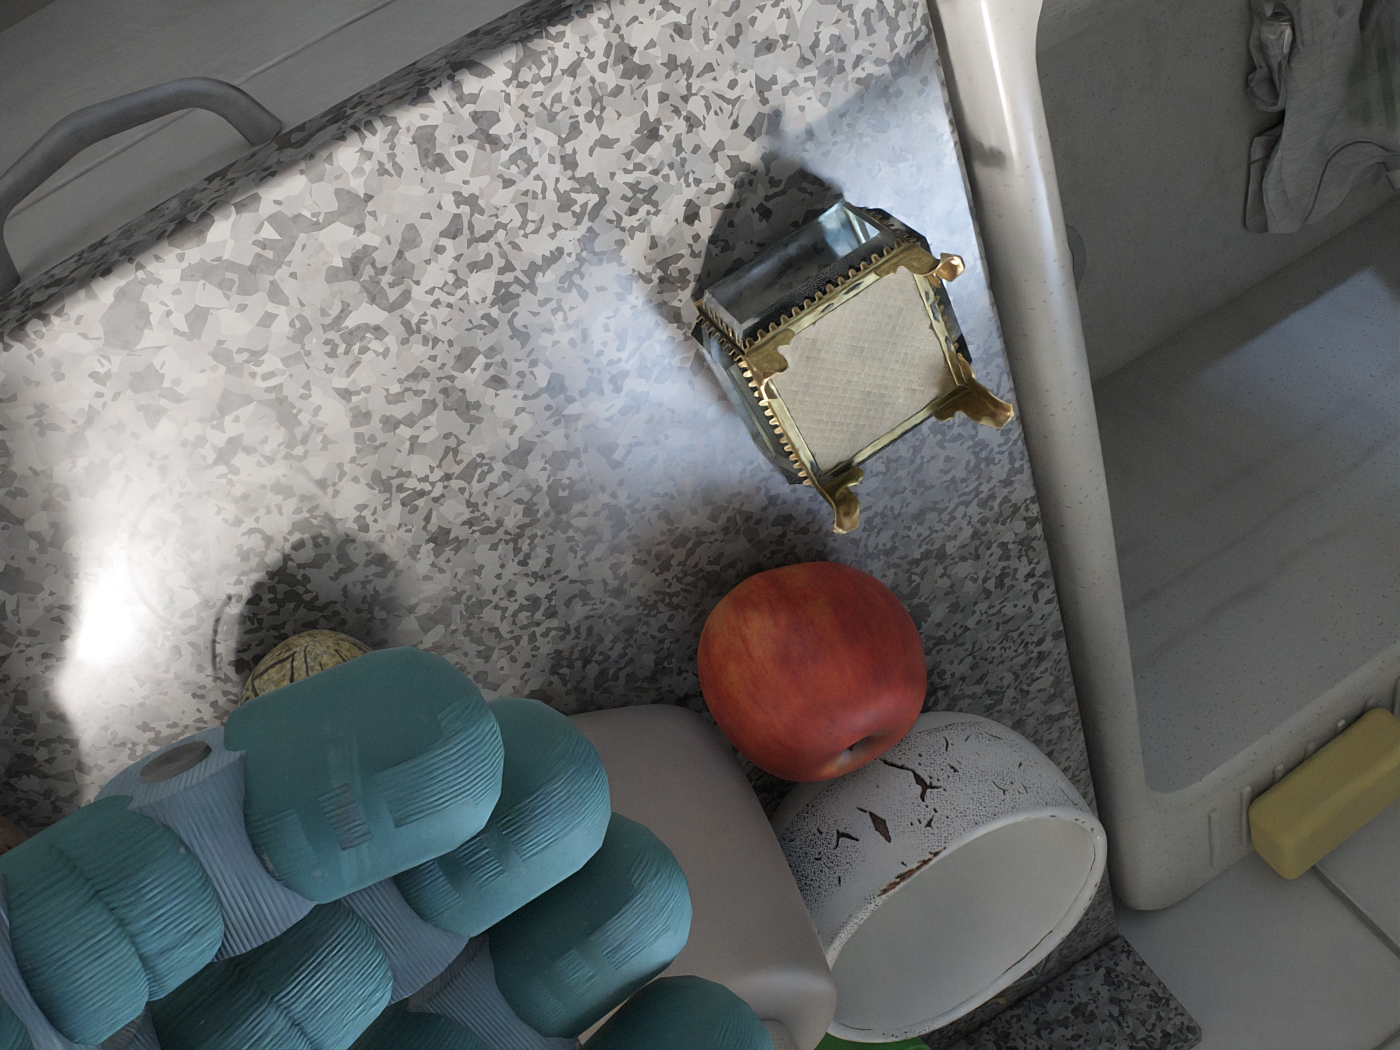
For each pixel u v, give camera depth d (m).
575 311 0.298
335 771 0.078
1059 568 0.455
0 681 0.288
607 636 0.361
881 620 0.337
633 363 0.313
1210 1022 0.594
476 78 0.257
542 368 0.303
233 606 0.304
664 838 0.322
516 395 0.304
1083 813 0.375
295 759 0.078
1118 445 0.771
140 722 0.311
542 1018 0.107
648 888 0.110
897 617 0.343
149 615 0.295
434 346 0.288
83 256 0.262
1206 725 0.605
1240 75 0.725
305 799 0.077
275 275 0.263
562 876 0.103
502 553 0.329
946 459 0.377
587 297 0.297
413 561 0.319
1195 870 0.624
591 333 0.303
